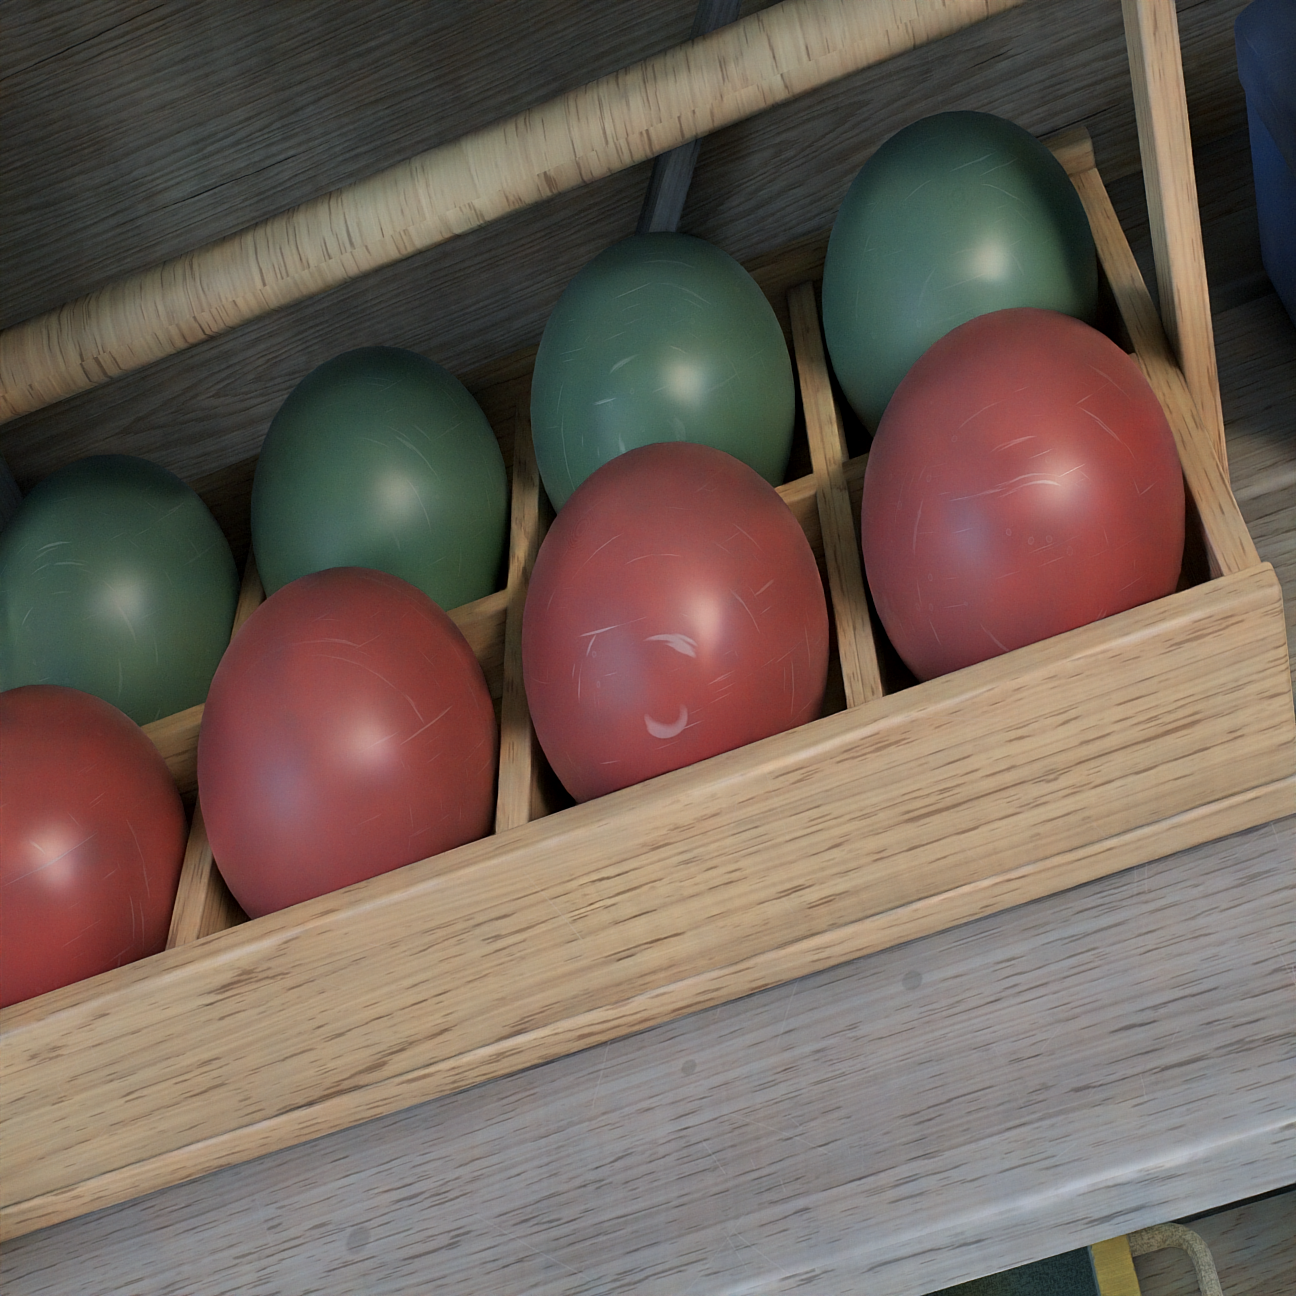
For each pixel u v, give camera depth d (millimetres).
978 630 569
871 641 604
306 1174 625
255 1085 620
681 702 576
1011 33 840
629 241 710
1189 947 561
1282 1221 996
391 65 839
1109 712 559
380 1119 630
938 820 576
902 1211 535
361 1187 612
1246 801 576
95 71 836
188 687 737
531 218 874
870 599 656
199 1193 636
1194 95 855
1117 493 559
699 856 580
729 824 575
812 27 586
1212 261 790
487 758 630
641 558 580
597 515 595
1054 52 844
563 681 591
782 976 604
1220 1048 534
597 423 683
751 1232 548
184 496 752
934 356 592
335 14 827
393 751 598
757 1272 538
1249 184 819
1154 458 570
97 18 825
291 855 599
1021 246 659
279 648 608
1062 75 849
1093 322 691
